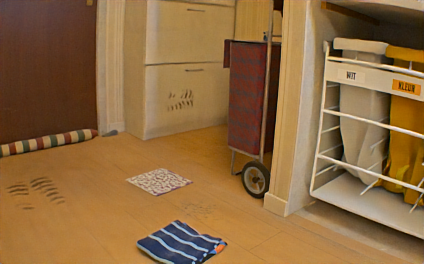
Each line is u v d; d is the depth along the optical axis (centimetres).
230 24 245.1
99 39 209.4
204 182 164.1
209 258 106.5
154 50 207.5
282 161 131.6
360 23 144.6
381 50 104.8
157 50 209.0
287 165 130.1
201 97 243.0
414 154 108.3
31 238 106.3
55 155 186.7
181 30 217.4
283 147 130.2
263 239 118.6
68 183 153.3
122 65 227.2
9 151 176.8
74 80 205.9
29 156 181.9
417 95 94.5
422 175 109.9
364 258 104.6
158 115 221.5
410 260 98.8
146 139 223.6
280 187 134.3
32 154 185.3
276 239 118.6
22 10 168.6
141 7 200.1
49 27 184.8
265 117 143.5
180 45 219.9
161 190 152.5
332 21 126.1
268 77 138.9
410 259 99.4
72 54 200.5
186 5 214.9
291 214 136.3
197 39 228.1
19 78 179.6
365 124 119.7
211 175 172.4
